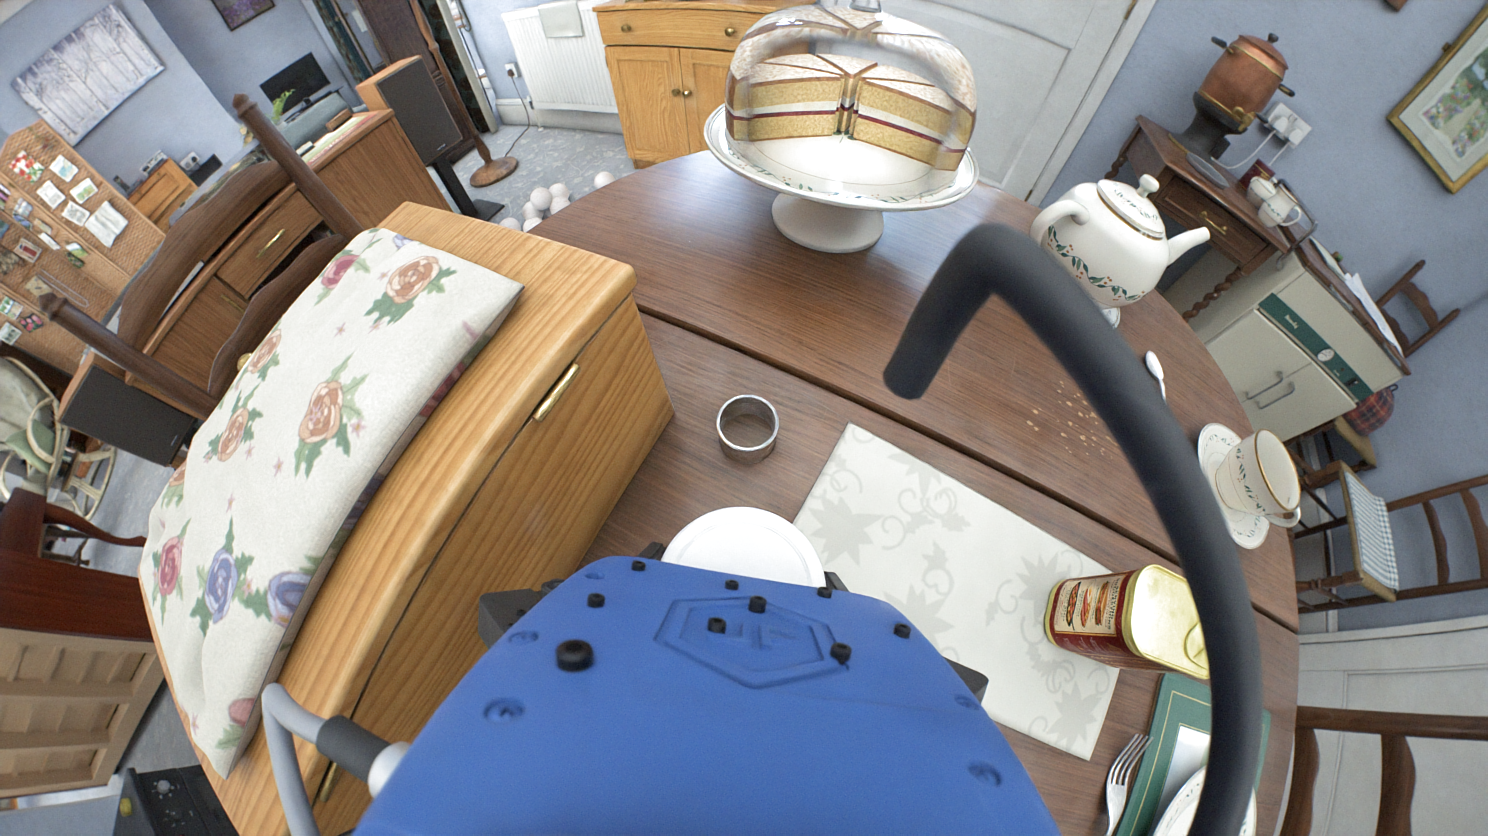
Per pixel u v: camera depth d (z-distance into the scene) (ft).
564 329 0.495
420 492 0.397
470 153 6.387
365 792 0.340
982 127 3.723
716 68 3.605
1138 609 0.513
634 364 0.694
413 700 0.424
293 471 0.333
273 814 0.199
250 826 0.180
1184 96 2.059
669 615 0.257
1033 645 0.726
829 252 1.245
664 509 0.886
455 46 4.794
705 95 3.961
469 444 0.424
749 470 0.926
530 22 4.305
